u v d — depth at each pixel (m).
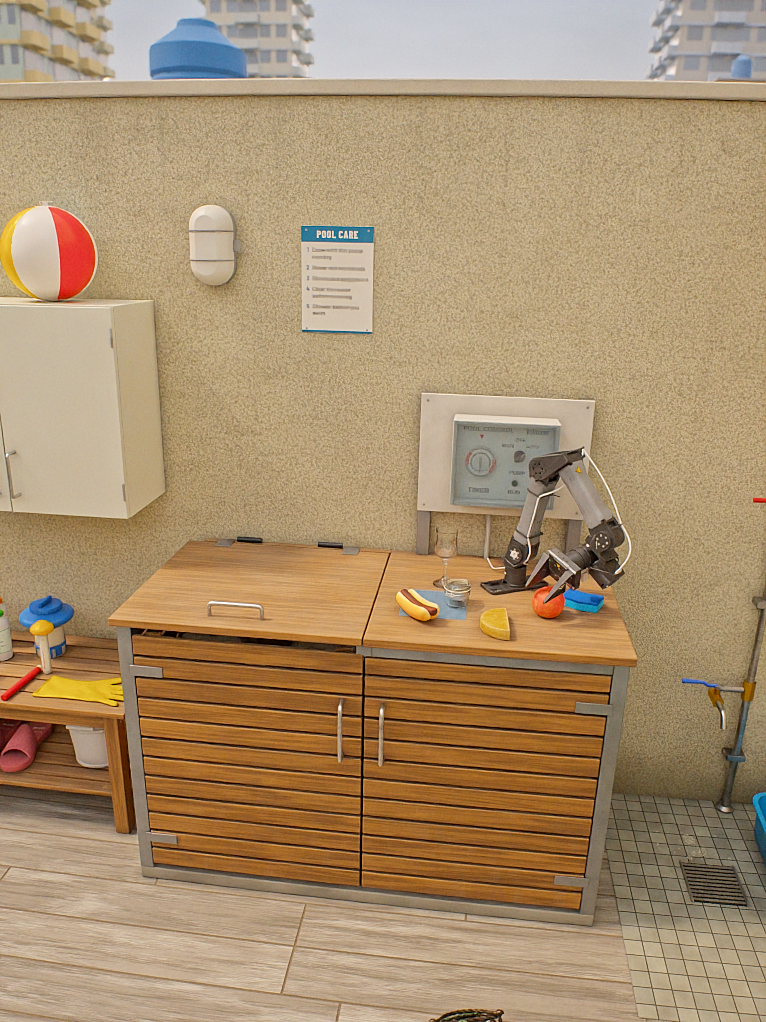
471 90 2.068
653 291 2.190
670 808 2.632
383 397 2.375
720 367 2.232
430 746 2.032
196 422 2.470
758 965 2.033
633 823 2.559
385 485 2.461
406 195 2.189
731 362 2.224
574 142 2.096
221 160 2.217
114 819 2.525
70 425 2.207
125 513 2.272
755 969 2.021
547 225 2.169
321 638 1.950
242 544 2.533
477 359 2.307
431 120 2.121
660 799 2.676
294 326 2.340
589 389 2.295
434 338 2.303
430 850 2.136
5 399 2.206
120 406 2.186
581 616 2.082
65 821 2.508
